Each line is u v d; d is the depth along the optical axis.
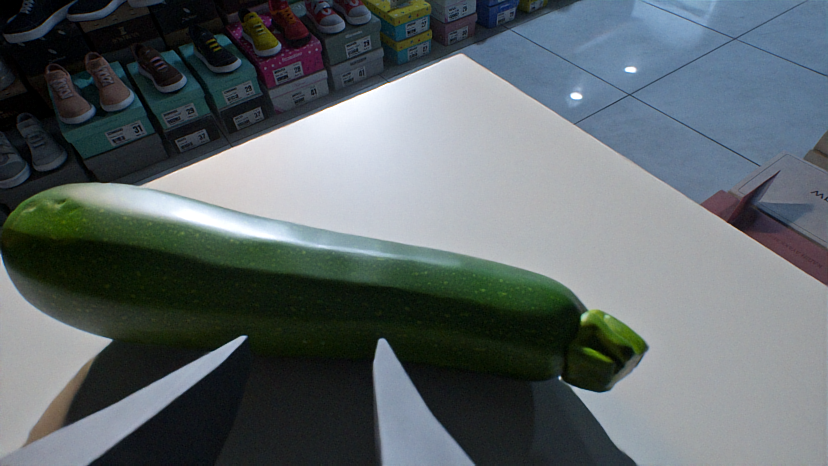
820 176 0.873
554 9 2.030
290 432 0.150
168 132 1.445
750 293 0.174
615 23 1.929
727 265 0.183
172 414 0.091
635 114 1.539
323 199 0.216
